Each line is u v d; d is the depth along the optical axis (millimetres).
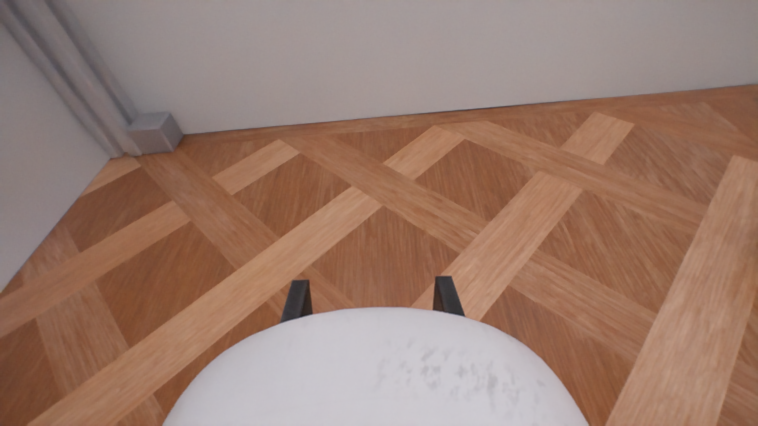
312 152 309
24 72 257
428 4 270
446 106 332
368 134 321
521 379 52
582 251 217
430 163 286
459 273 214
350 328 56
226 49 290
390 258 225
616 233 225
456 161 285
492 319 192
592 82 319
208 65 298
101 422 173
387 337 53
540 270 211
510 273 211
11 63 248
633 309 190
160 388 181
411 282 212
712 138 279
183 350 194
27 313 219
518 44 294
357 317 58
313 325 58
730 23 287
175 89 313
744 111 300
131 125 312
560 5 274
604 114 313
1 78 241
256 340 59
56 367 194
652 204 238
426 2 269
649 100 322
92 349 199
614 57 304
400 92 321
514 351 58
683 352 173
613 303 193
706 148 272
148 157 324
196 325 204
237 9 269
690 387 163
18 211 246
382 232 241
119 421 172
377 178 279
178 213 270
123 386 184
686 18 283
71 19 264
